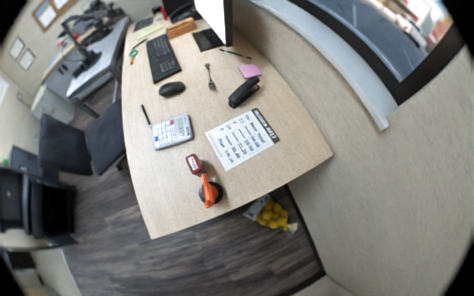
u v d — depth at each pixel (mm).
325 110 438
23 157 542
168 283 907
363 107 289
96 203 1099
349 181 436
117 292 800
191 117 522
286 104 536
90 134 822
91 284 766
